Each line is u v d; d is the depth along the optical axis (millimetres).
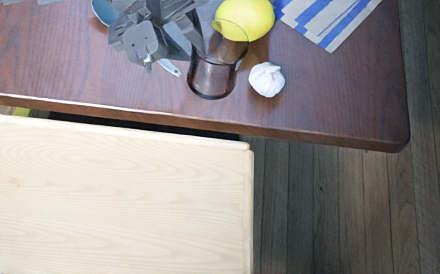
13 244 1078
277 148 2054
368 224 1948
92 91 1241
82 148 1161
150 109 1226
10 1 1061
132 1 1089
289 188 1993
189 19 1121
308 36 1309
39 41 1291
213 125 1229
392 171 2029
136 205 1114
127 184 1131
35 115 2086
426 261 1904
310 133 1215
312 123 1221
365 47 1304
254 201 1971
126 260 1070
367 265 1892
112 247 1079
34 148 1158
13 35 1296
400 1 2335
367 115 1232
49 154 1154
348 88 1259
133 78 1257
